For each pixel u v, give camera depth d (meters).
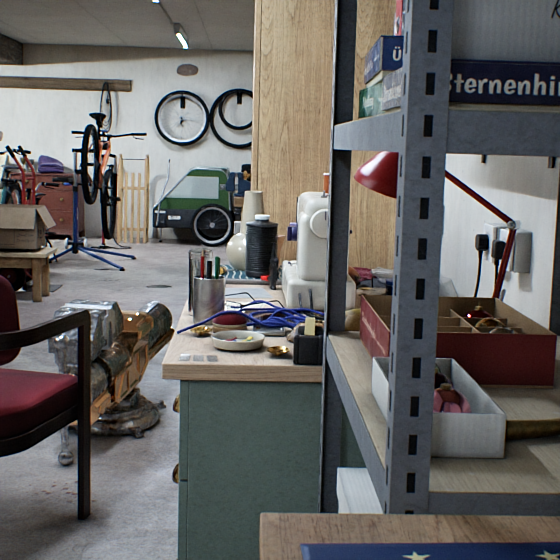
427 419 0.872
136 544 2.658
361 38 3.052
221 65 10.951
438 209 0.845
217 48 10.785
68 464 3.277
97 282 7.567
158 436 3.642
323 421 1.636
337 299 1.644
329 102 3.076
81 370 2.746
